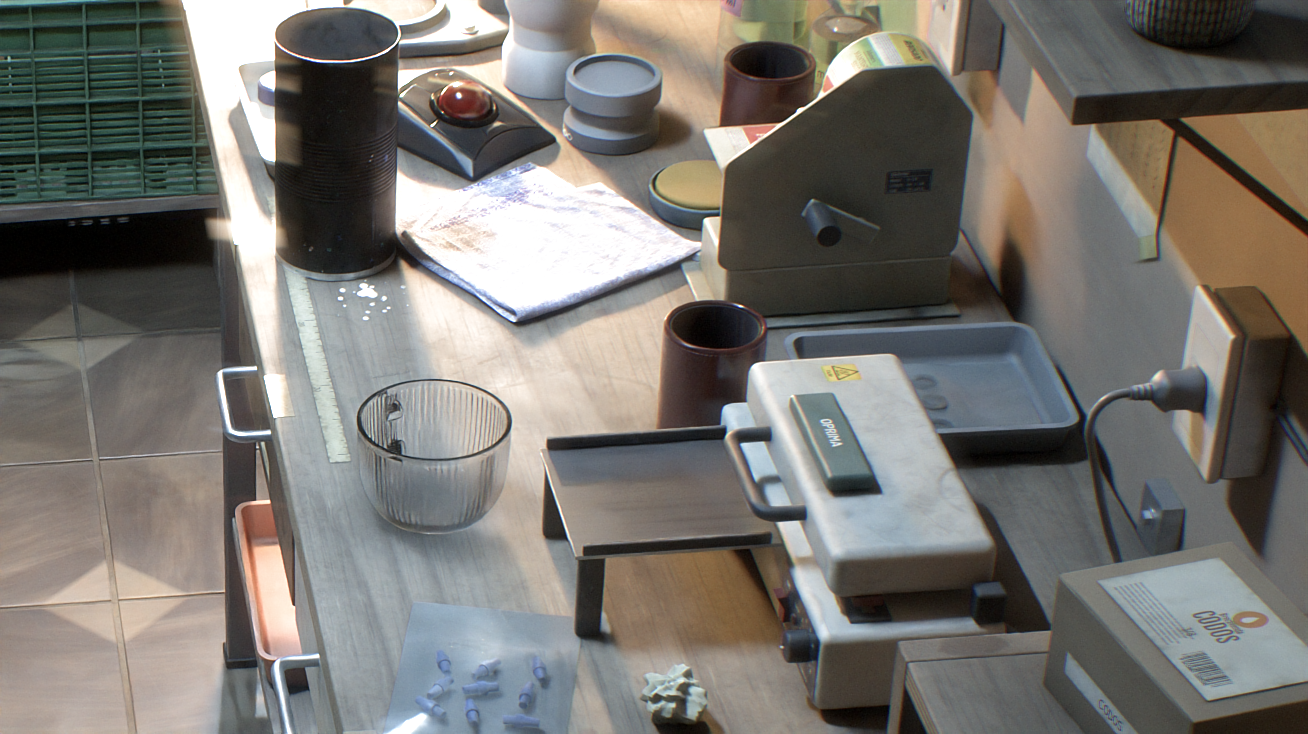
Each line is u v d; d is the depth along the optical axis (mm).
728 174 2670
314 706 2586
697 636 2398
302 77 2732
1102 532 2488
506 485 2564
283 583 3501
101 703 3677
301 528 2525
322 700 2526
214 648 3754
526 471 2579
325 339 2747
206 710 3662
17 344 4304
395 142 2792
